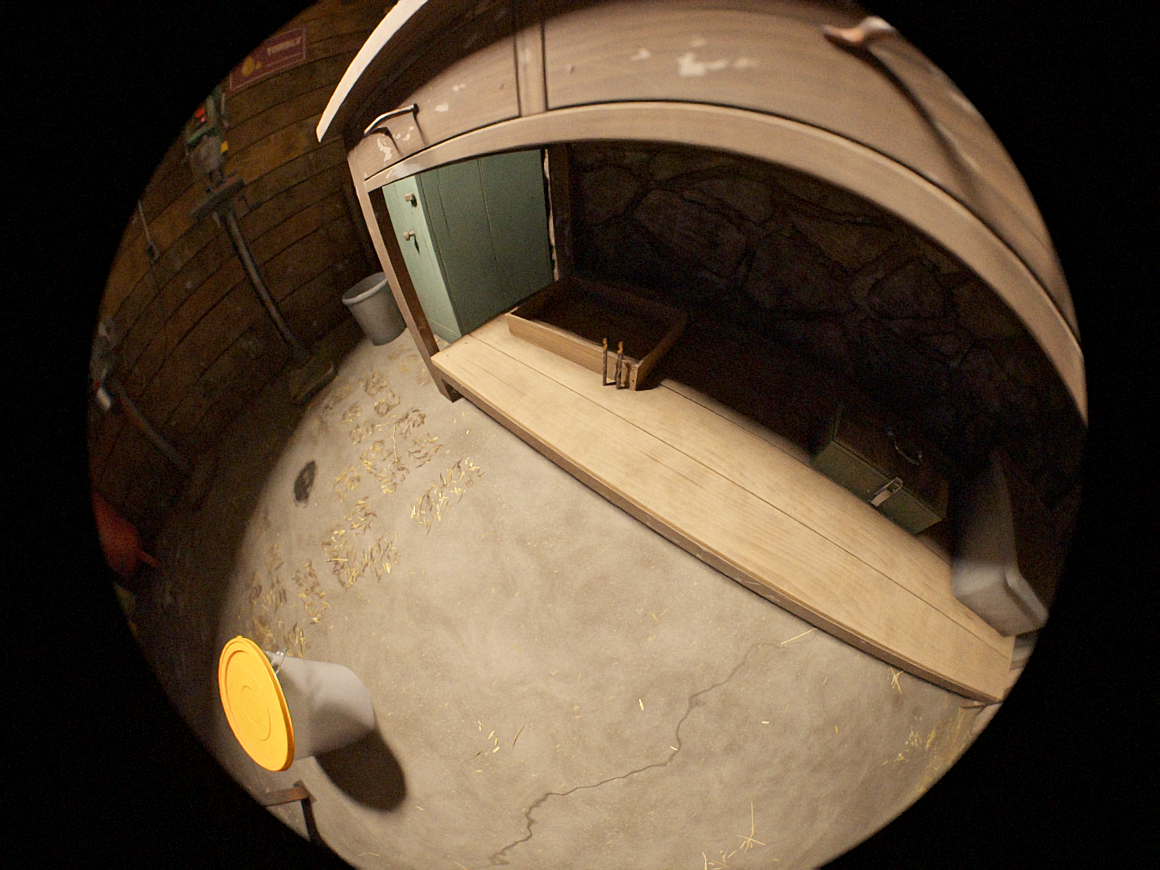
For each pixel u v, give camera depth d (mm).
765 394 640
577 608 552
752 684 408
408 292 610
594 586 581
